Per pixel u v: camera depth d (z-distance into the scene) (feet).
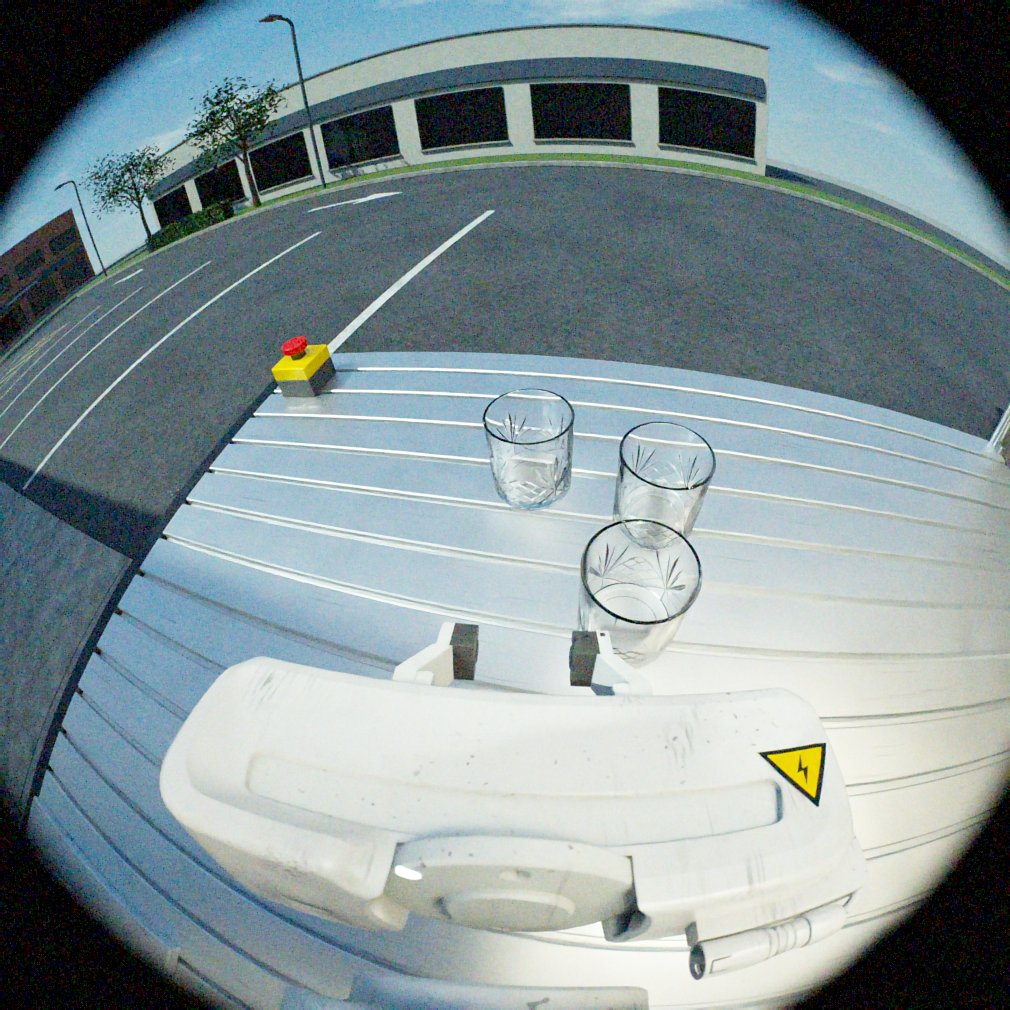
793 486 1.398
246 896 0.688
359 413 1.908
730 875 0.215
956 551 1.084
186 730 0.301
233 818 0.223
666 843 0.254
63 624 4.438
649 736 0.362
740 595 1.198
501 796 0.313
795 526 1.285
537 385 1.909
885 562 1.132
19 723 3.178
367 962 0.589
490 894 0.228
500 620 1.225
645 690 0.453
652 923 0.209
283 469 1.715
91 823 0.722
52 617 4.523
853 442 1.519
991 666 0.758
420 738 0.359
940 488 1.290
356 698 0.397
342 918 0.246
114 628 1.237
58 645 4.180
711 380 1.852
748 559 1.231
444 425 1.810
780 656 1.049
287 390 2.057
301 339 1.964
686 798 0.300
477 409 1.831
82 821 0.705
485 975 0.572
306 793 0.294
